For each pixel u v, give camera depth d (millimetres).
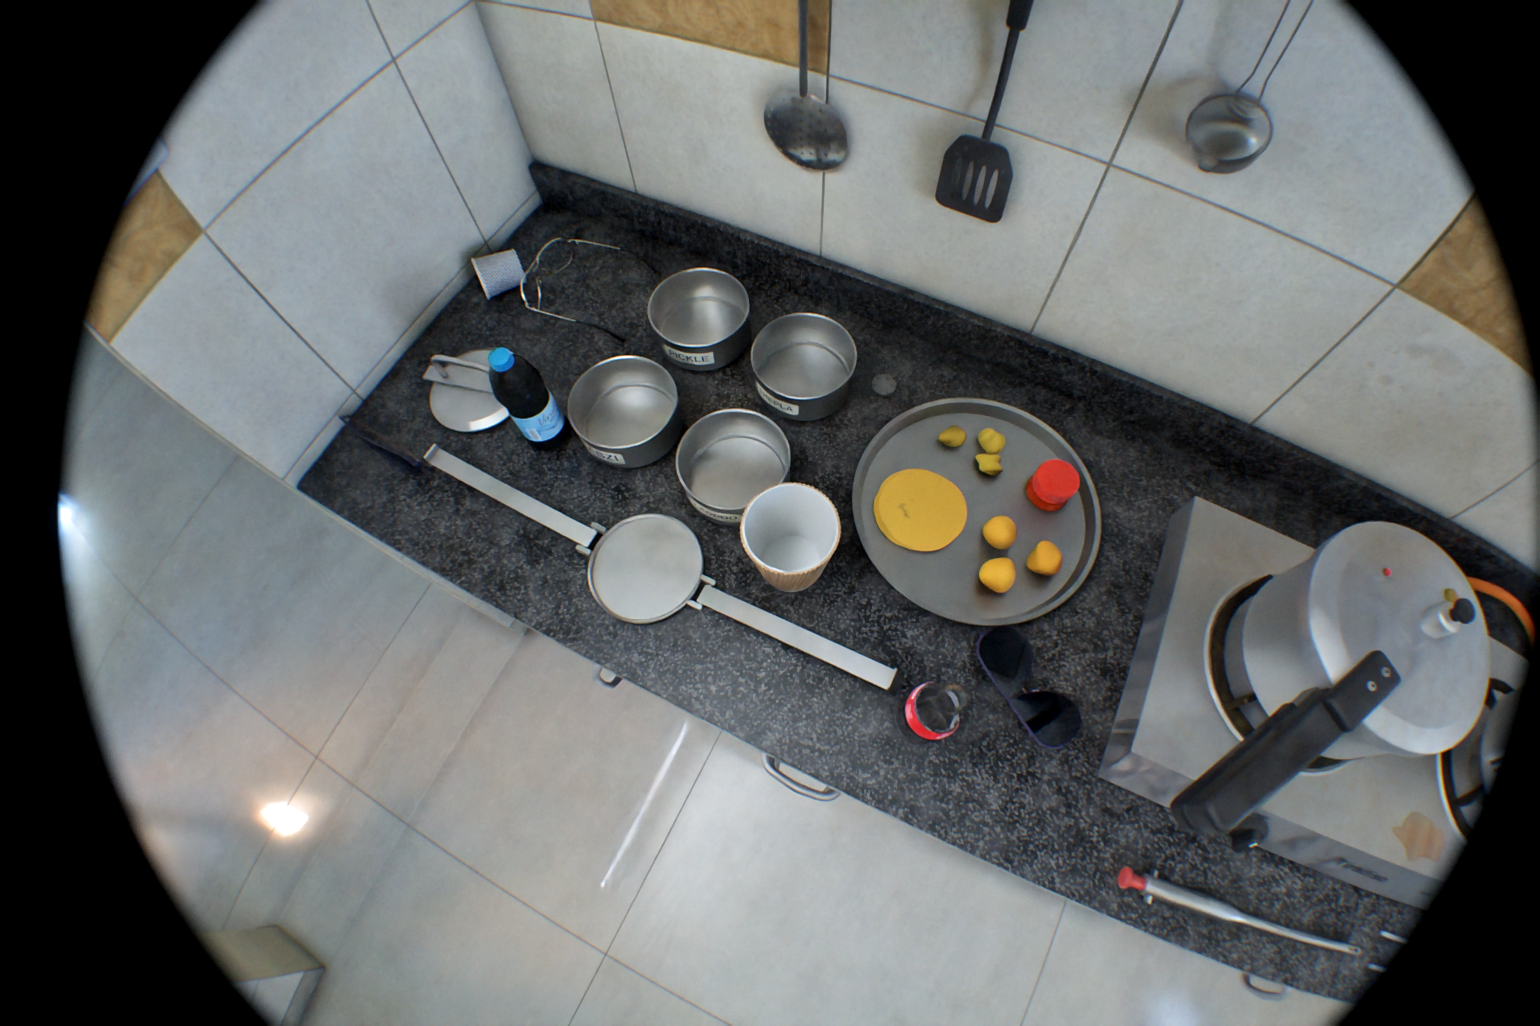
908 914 1299
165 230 518
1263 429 761
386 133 710
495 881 1313
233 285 617
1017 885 1320
